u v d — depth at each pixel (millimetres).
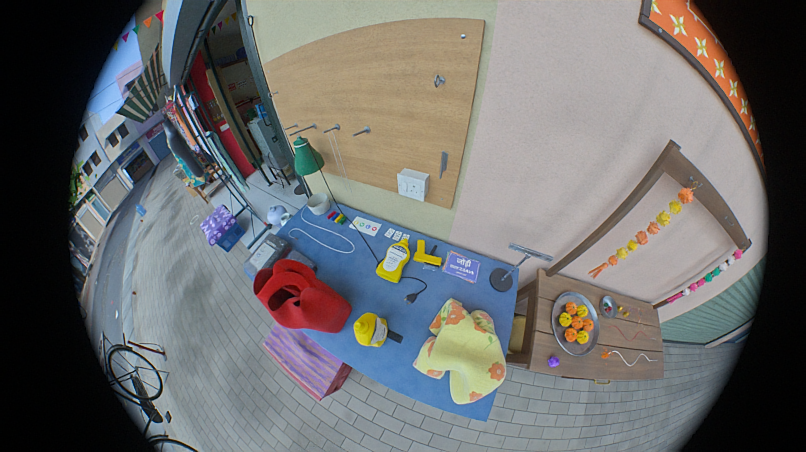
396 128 467
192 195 2104
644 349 293
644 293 436
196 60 804
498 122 361
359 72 372
